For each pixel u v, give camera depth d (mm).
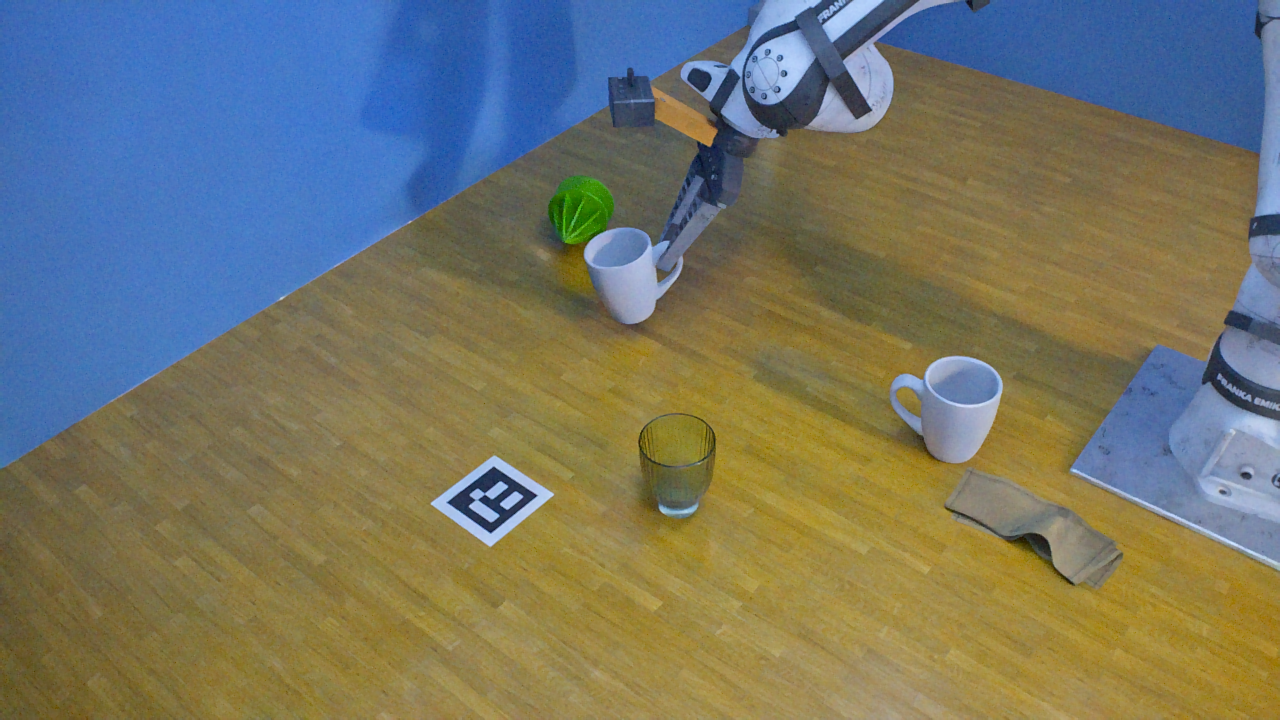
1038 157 1754
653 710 1020
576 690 1040
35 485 1274
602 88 1910
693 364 1396
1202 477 1187
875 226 1619
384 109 1549
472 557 1169
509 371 1400
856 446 1274
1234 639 1049
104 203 1272
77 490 1266
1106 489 1202
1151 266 1519
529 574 1149
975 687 1024
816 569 1139
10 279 1217
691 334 1442
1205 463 1176
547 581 1141
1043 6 1852
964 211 1641
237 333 1482
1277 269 963
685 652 1068
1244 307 1094
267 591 1144
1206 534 1145
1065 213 1628
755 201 1683
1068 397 1322
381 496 1242
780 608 1103
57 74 1169
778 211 1659
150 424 1349
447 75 1617
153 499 1251
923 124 1848
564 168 1780
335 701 1039
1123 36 1790
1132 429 1263
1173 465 1217
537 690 1042
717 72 1232
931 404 1197
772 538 1174
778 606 1105
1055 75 1904
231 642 1095
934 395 1186
